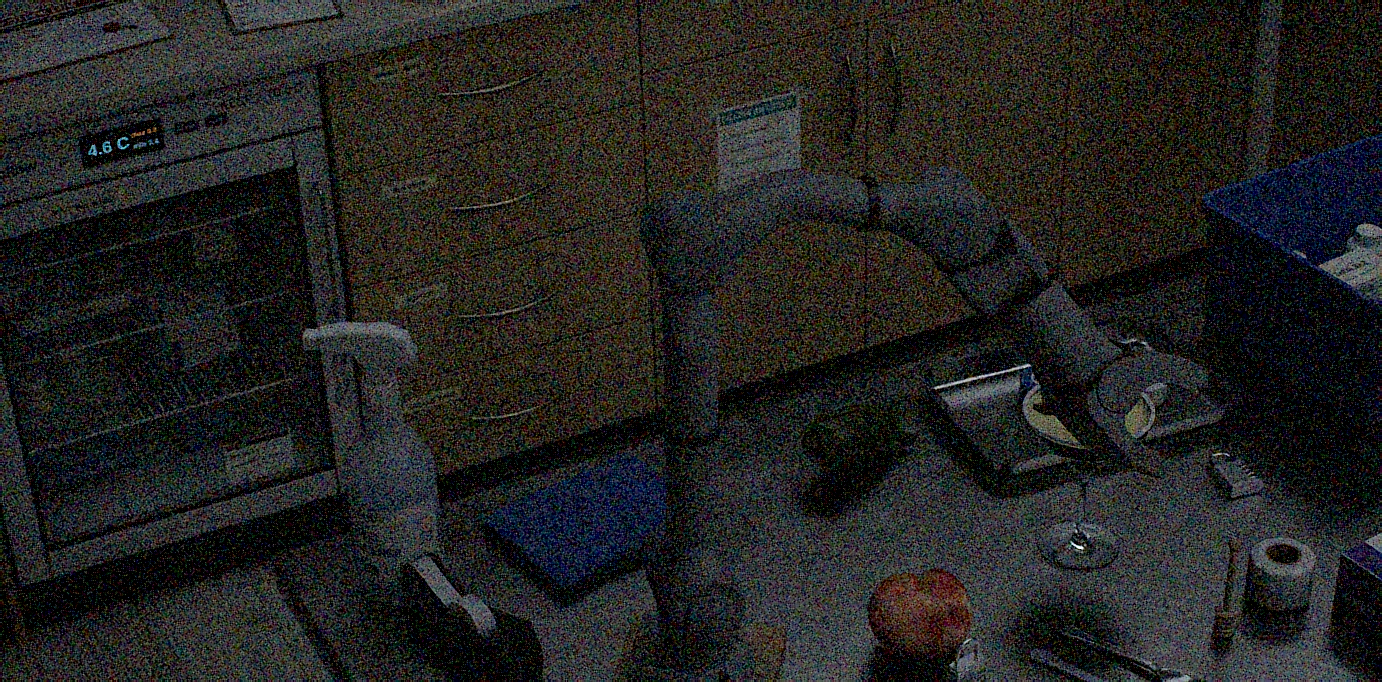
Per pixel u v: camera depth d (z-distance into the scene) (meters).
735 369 4.075
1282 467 2.461
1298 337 2.549
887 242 4.096
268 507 3.779
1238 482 2.412
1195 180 4.371
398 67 3.496
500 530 2.374
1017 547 2.359
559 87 3.643
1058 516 2.401
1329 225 2.745
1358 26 4.379
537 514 2.393
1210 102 4.294
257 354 3.644
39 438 3.533
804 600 2.296
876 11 3.851
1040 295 2.036
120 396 3.565
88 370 3.518
